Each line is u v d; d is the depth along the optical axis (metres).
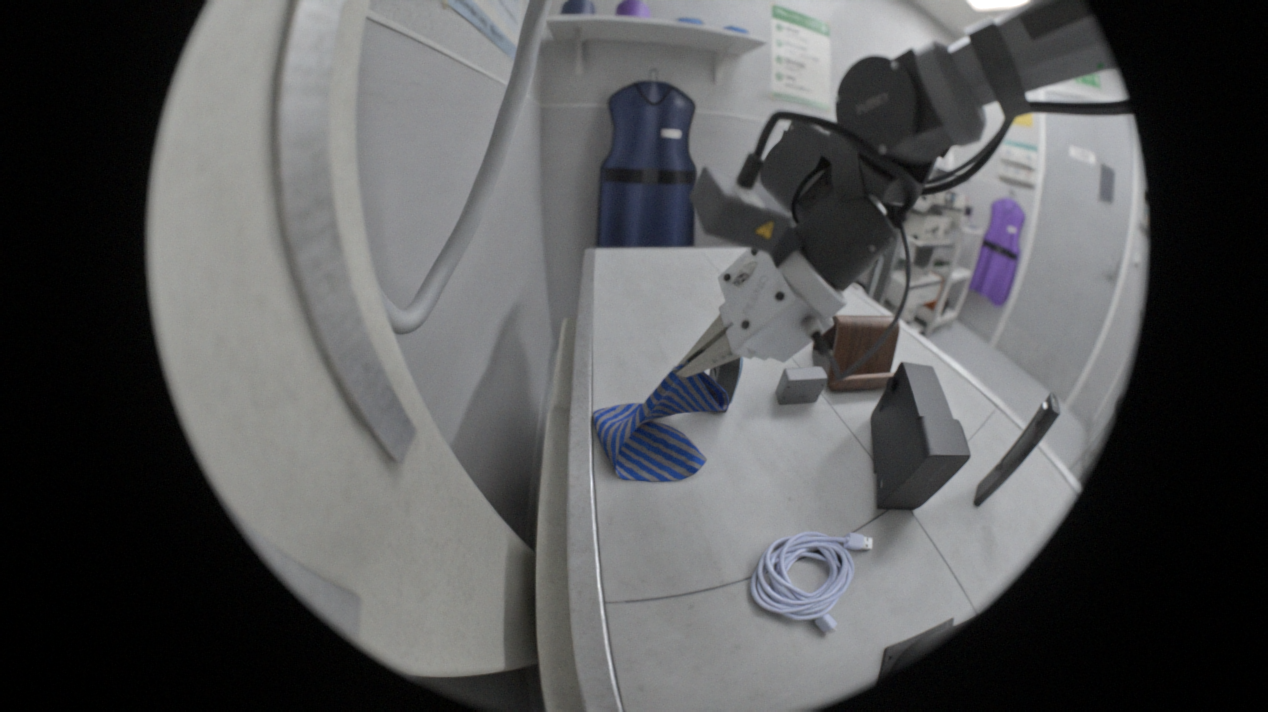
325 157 0.061
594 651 0.060
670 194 1.266
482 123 0.569
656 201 1.285
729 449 0.256
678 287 0.614
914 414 0.173
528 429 0.840
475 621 0.059
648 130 1.185
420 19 0.269
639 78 1.203
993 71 0.053
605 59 1.155
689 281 0.643
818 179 0.185
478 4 0.426
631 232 1.303
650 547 0.157
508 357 0.747
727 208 0.137
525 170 0.989
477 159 0.563
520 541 0.199
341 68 0.063
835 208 0.159
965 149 1.560
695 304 0.550
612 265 0.708
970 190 1.562
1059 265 0.674
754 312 0.180
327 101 0.056
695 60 1.206
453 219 0.467
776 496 0.196
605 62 1.159
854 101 0.130
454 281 0.467
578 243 1.391
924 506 0.128
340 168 0.075
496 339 0.667
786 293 0.166
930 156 0.118
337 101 0.066
